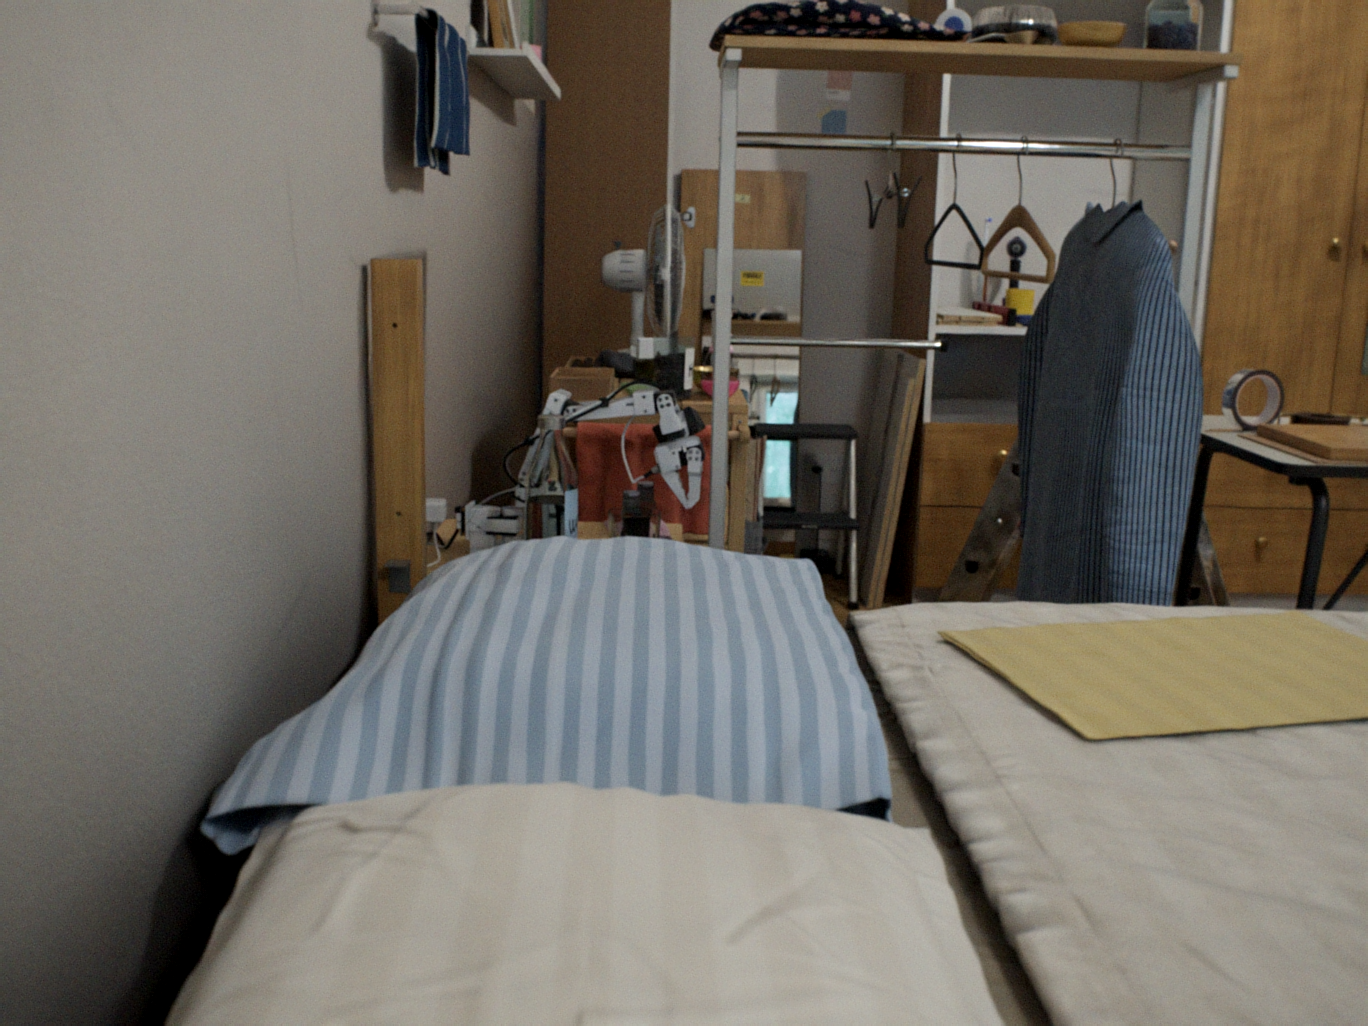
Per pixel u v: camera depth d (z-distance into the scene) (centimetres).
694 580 132.2
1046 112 401.8
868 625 161.3
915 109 379.8
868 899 79.5
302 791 101.7
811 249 409.7
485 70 268.1
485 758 106.9
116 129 87.5
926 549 366.9
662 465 189.2
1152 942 87.3
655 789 105.1
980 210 407.8
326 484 147.3
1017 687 134.9
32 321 76.3
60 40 78.8
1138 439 181.0
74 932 83.3
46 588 78.9
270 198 123.3
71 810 82.8
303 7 132.8
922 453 362.8
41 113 76.6
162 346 97.0
